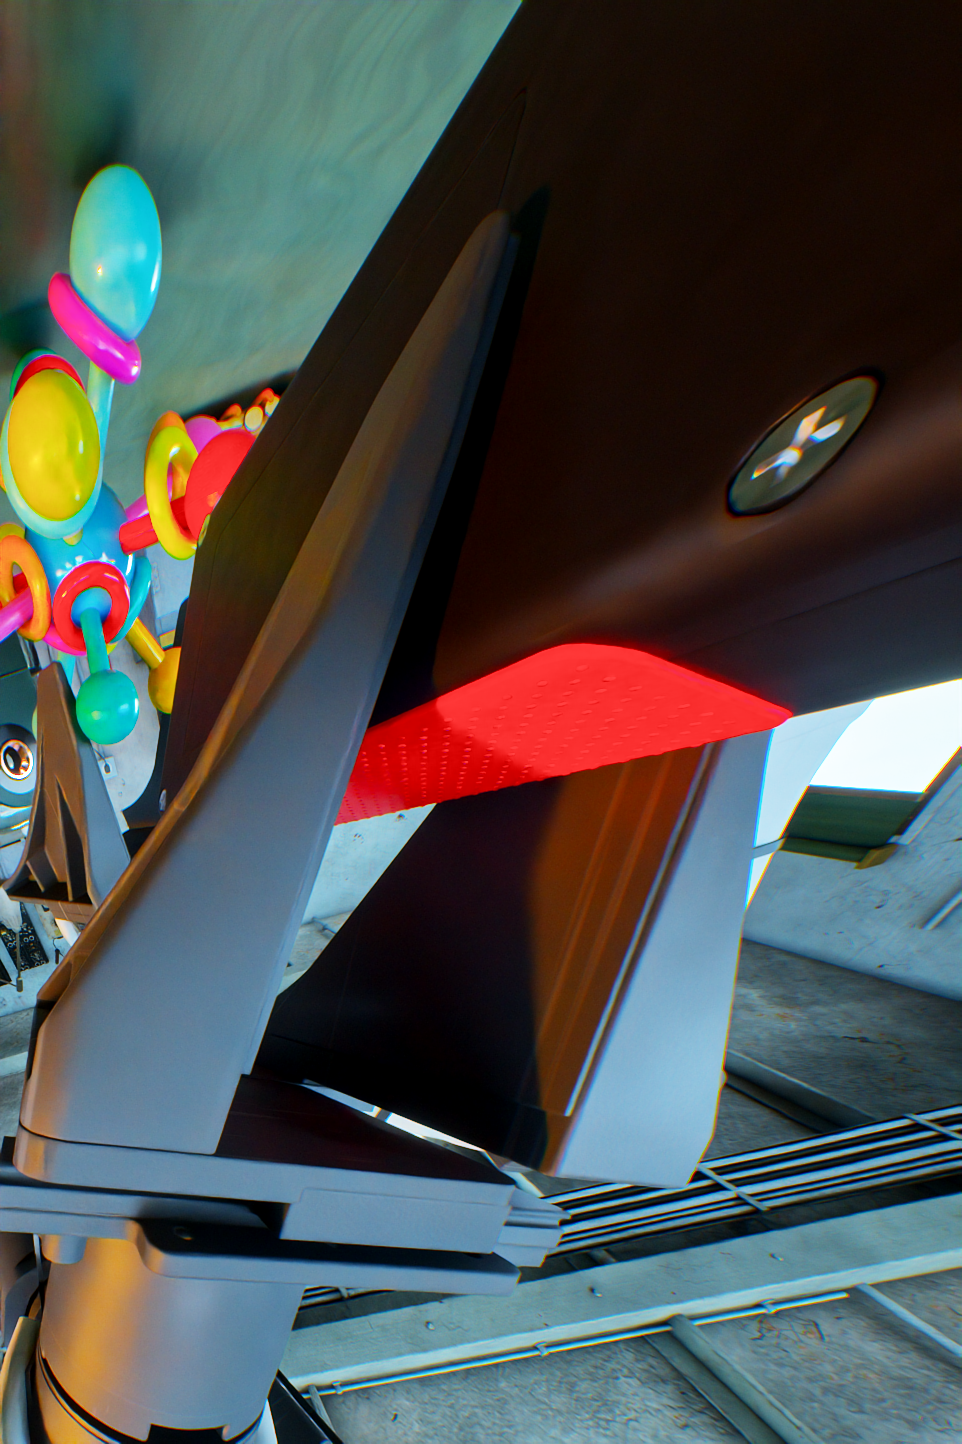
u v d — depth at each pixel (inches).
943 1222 34.63
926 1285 36.21
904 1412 31.97
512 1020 2.30
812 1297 36.72
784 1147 42.22
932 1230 34.47
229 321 5.77
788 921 62.83
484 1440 36.71
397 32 3.45
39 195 3.62
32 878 9.88
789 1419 31.58
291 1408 5.36
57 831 7.74
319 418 2.12
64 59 2.93
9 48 2.79
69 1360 3.73
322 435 2.10
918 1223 34.98
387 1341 38.86
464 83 3.99
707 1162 43.14
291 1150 2.10
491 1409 37.93
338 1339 39.96
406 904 3.04
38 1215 2.16
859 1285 36.44
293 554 2.28
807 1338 35.89
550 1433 35.98
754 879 8.08
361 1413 40.05
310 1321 46.44
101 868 6.74
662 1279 36.79
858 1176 39.18
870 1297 36.03
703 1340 35.64
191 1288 3.13
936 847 50.21
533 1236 2.54
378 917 3.28
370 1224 2.12
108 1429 3.61
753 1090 50.77
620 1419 35.49
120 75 3.10
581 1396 37.02
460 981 2.60
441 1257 2.30
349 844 97.16
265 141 3.85
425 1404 39.31
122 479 8.92
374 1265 2.13
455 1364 39.88
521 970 2.28
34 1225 2.17
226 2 2.95
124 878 3.21
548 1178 50.26
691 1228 39.81
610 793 1.97
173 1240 2.07
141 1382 3.36
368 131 4.09
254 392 7.61
